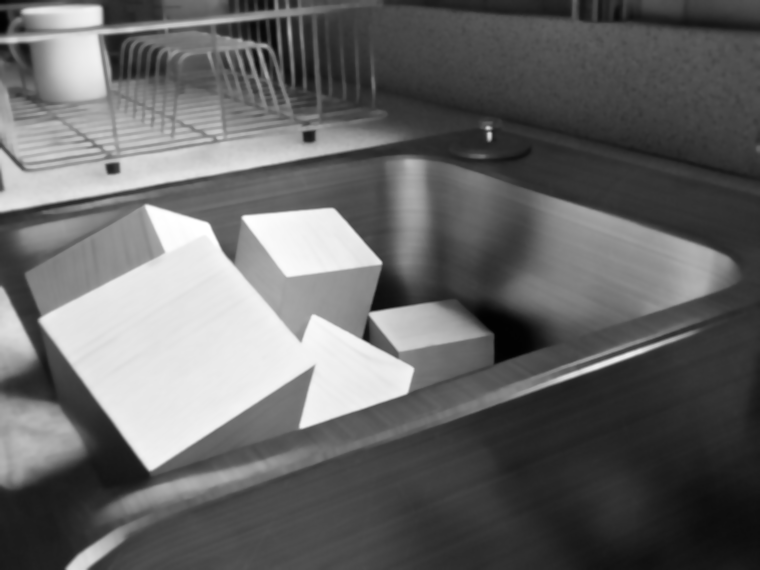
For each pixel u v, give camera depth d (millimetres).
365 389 542
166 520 289
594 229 583
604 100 738
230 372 332
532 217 636
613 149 731
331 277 601
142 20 1283
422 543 348
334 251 618
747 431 440
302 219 644
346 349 550
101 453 363
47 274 447
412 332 664
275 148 792
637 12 322
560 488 381
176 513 291
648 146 707
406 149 755
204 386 327
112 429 321
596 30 728
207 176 693
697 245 511
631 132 719
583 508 392
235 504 301
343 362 544
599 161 685
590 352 381
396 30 994
